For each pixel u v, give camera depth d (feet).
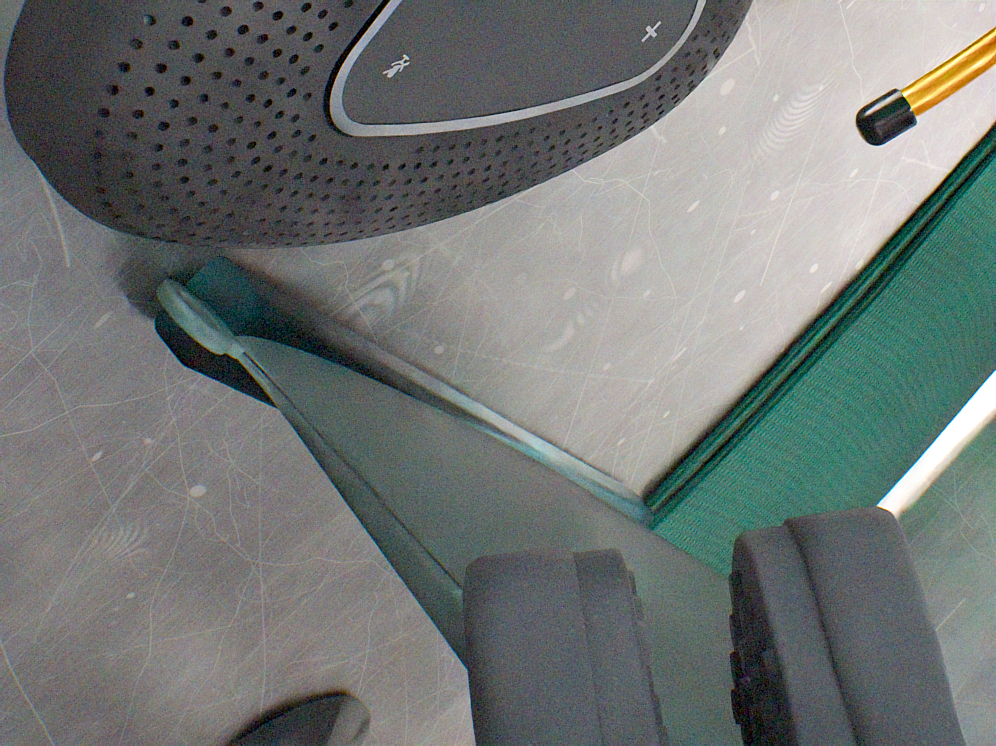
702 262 1.322
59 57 0.615
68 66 0.615
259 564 1.126
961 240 1.672
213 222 0.680
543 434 1.314
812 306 1.550
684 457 1.562
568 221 1.133
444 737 1.592
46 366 0.844
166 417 0.945
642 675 0.371
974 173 1.599
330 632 1.269
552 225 1.121
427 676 1.462
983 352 1.998
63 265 0.807
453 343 1.125
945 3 1.344
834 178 1.402
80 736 1.099
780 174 1.323
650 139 1.143
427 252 1.033
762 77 1.201
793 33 1.193
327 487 1.126
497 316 1.145
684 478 1.572
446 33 0.695
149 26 0.608
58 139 0.629
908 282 1.629
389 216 0.760
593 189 1.130
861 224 1.509
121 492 0.959
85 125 0.622
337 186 0.710
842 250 1.515
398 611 1.332
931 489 2.079
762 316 1.479
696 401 1.495
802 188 1.369
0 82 0.643
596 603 0.388
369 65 0.672
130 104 0.619
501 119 0.761
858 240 1.528
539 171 0.824
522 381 1.231
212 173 0.652
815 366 1.592
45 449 0.884
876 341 1.667
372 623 1.312
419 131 0.723
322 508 1.139
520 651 0.375
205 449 0.994
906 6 1.296
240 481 1.043
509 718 0.362
